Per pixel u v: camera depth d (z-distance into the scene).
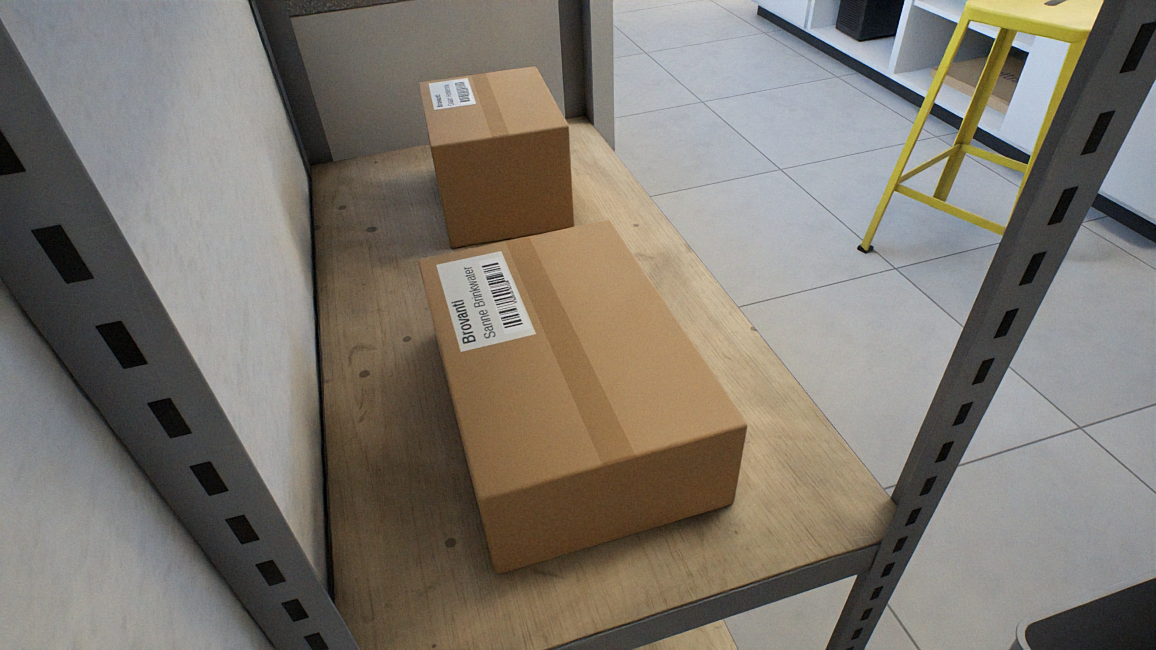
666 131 2.568
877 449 1.420
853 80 2.820
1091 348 1.601
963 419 0.443
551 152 0.816
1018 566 1.212
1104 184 1.903
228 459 0.286
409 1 1.023
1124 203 1.863
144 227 0.347
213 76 0.582
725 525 0.552
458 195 0.825
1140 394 1.489
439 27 1.058
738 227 2.062
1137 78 0.300
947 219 2.031
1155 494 1.303
